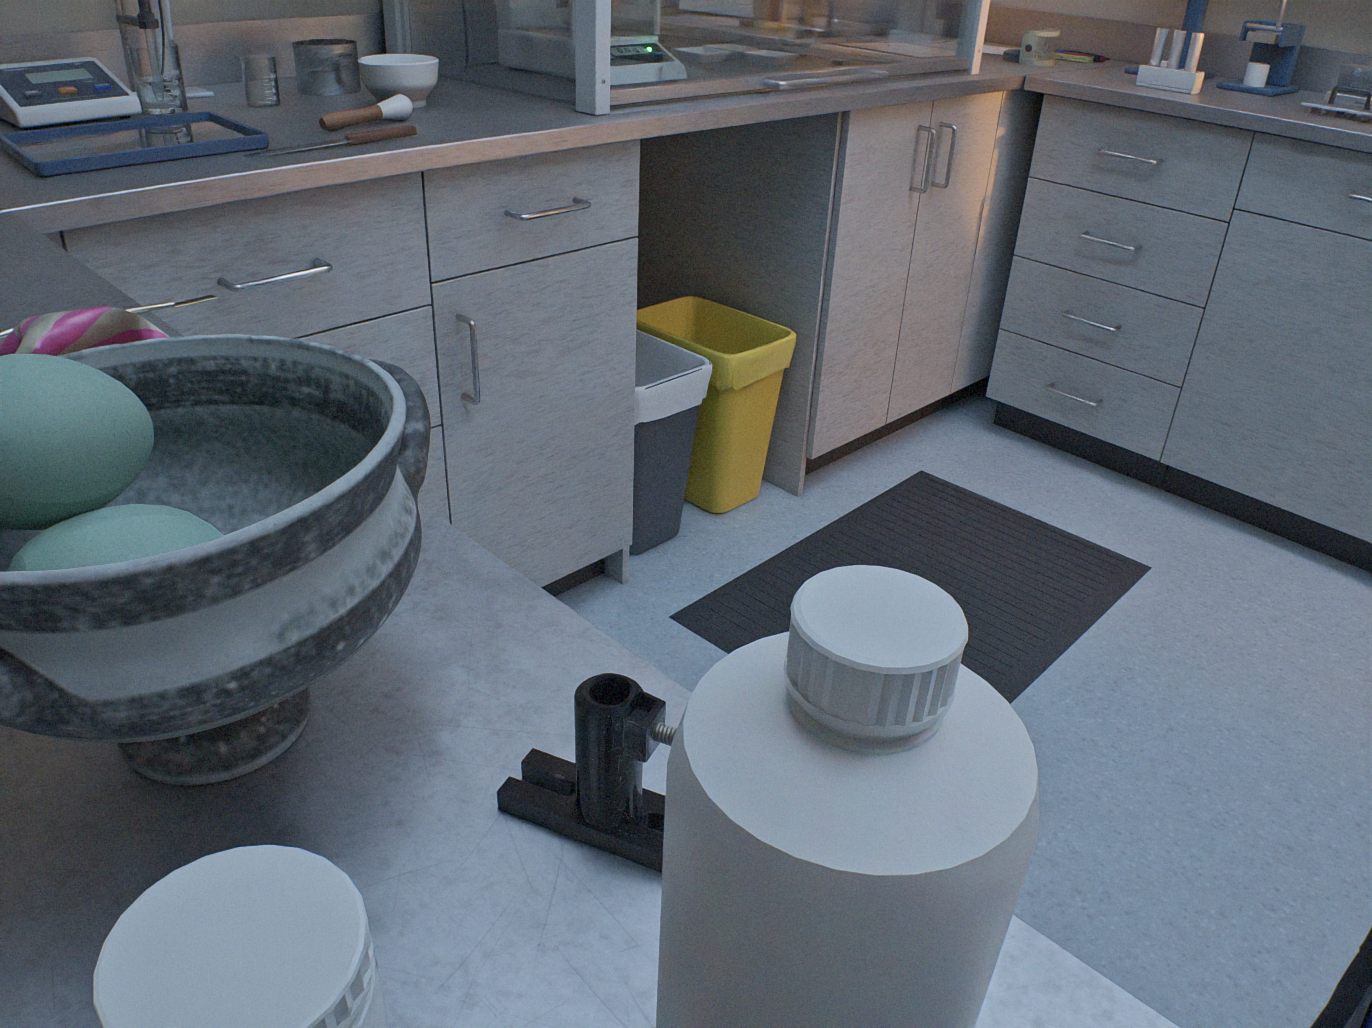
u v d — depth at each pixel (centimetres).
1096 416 248.6
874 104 196.0
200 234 119.5
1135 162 221.5
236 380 40.2
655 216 242.5
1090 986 30.7
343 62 165.5
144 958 23.7
